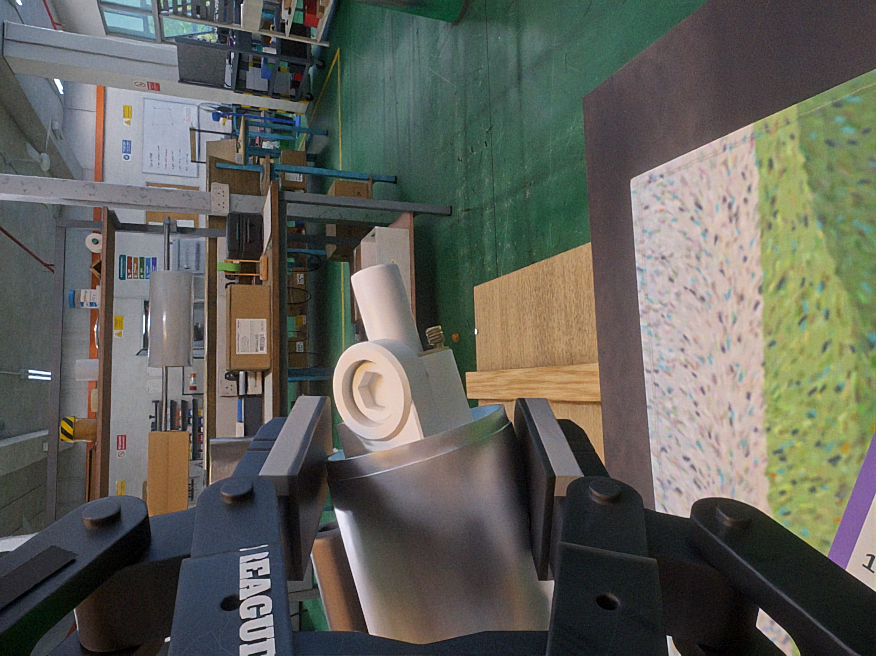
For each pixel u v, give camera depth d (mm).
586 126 618
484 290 1353
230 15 5224
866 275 356
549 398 1043
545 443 114
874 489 282
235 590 67
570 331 1036
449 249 2900
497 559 111
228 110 7175
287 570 102
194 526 86
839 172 372
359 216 3378
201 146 10116
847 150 368
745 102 438
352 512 116
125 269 9471
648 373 528
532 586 114
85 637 87
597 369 917
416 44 3377
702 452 471
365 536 114
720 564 85
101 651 88
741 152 440
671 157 506
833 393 374
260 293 2523
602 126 594
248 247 2822
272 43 5841
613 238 576
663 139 515
